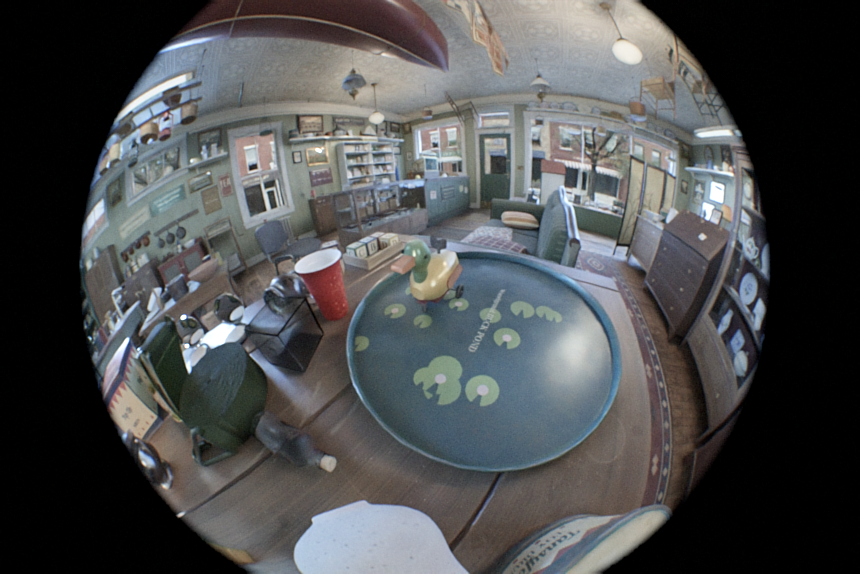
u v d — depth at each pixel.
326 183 3.705
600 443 0.087
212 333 0.248
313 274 0.242
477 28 0.716
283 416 0.146
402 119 4.831
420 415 0.161
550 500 0.060
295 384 0.189
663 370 0.492
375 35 0.726
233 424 0.093
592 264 1.857
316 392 0.184
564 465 0.086
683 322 0.508
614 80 0.918
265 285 1.995
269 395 0.166
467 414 0.158
